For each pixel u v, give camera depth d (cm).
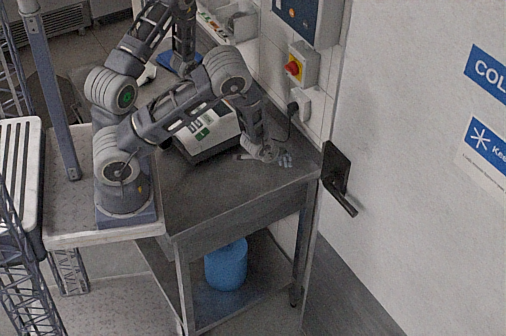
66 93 288.9
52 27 395.6
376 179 167.3
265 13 206.0
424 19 127.6
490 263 138.0
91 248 294.6
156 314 249.9
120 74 167.1
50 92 149.0
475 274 144.3
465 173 134.4
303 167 210.2
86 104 231.2
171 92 144.8
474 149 129.0
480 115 123.8
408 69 138.3
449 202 143.1
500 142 121.5
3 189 138.4
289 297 271.3
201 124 206.7
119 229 160.8
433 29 126.4
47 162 177.2
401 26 134.9
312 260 225.3
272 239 279.2
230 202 198.6
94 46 410.4
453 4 118.8
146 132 144.0
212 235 201.6
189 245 198.1
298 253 243.6
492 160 125.4
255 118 157.2
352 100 163.2
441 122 135.2
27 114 278.0
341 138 175.5
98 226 159.0
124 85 166.1
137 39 169.1
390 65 143.5
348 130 170.6
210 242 203.6
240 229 208.4
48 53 141.8
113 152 145.7
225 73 136.4
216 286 250.6
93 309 250.7
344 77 162.5
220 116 207.3
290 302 273.8
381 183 165.9
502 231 130.6
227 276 243.8
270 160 175.8
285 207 214.9
